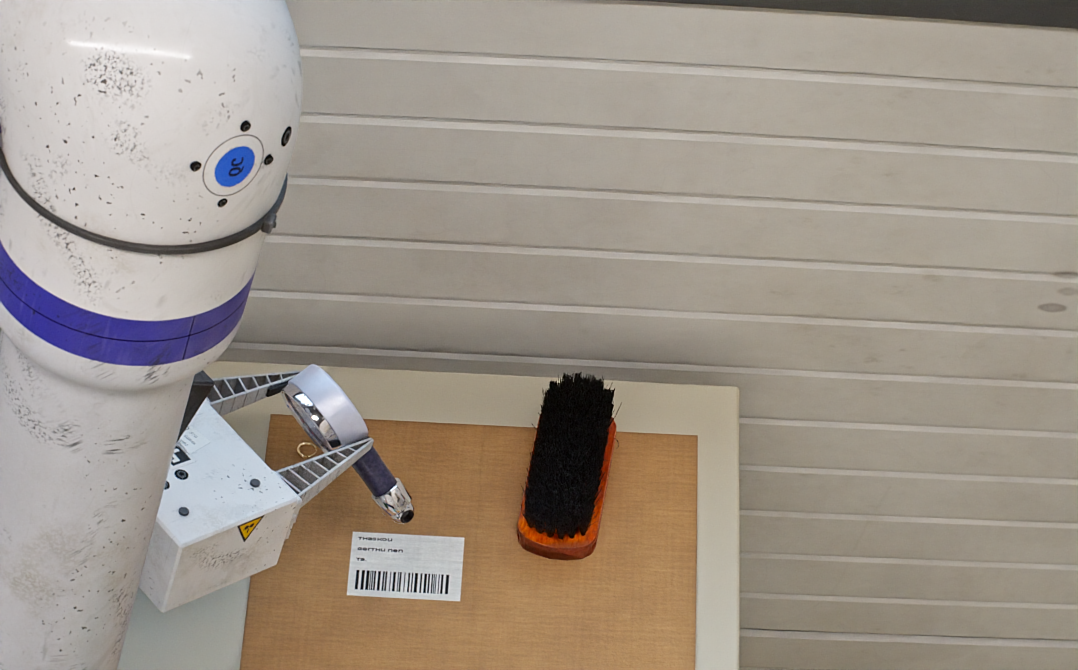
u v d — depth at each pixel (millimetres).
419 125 1605
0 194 988
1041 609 2053
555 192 1654
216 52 921
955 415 1834
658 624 1648
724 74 1553
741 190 1641
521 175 1639
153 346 995
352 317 1770
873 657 2126
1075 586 2022
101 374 1000
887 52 1529
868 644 2108
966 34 1512
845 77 1552
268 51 937
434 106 1588
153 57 914
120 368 999
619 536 1689
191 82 917
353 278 1734
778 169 1622
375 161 1634
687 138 1603
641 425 1749
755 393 1822
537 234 1687
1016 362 1778
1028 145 1591
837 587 2035
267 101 939
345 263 1721
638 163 1624
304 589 1658
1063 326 1742
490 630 1642
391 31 1535
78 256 961
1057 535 1960
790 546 1987
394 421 1741
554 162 1627
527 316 1760
